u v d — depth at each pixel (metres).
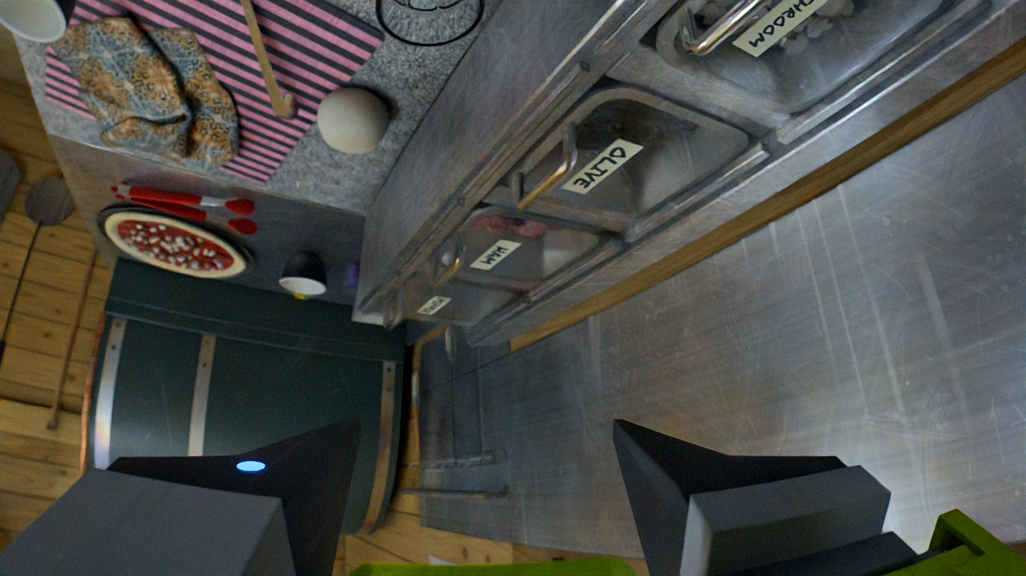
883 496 0.087
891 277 0.408
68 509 0.051
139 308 0.901
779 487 0.091
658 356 0.599
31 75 0.462
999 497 0.288
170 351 0.919
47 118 0.528
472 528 0.847
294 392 1.061
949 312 0.361
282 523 0.069
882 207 0.432
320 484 0.091
